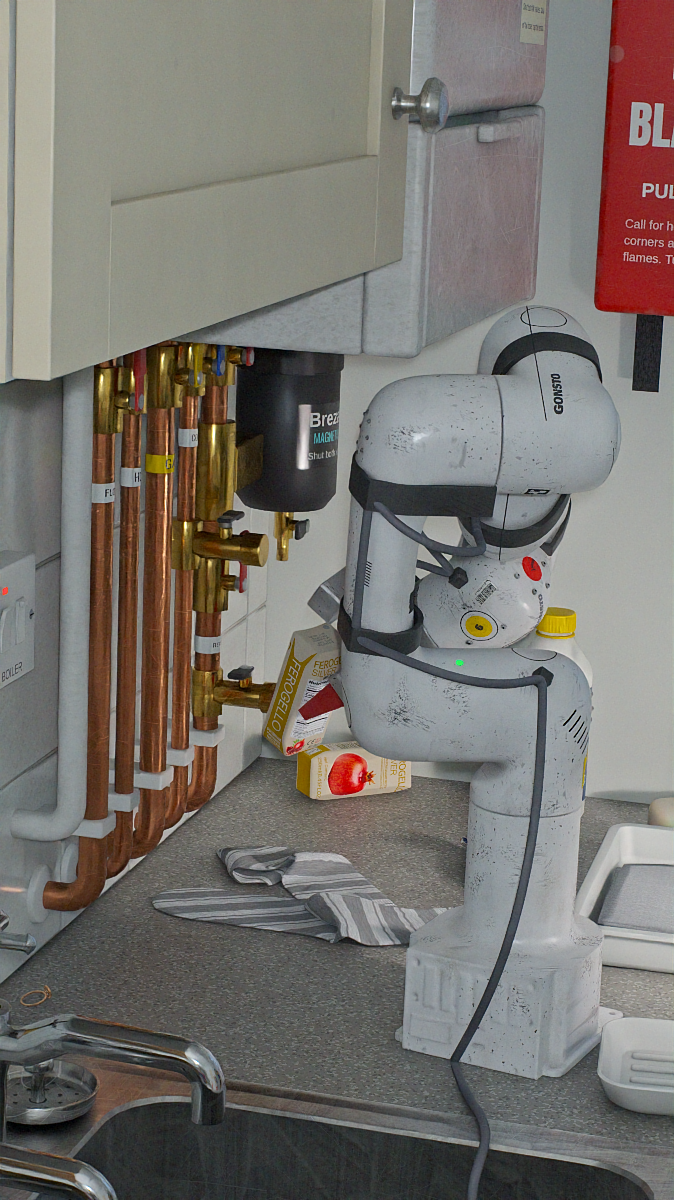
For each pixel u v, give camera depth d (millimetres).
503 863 1815
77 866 2027
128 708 1986
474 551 1743
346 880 2172
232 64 1321
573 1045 1821
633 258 2277
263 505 2226
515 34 1929
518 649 1817
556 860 1818
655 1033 1844
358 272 1565
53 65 1075
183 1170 1745
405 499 1711
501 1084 1784
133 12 1179
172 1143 1741
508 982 1788
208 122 1295
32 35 1074
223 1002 1909
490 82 1865
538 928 1824
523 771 1800
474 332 2373
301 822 2327
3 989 1916
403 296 1724
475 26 1803
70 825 1895
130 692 1984
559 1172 1673
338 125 1520
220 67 1304
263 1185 1733
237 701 2168
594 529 2381
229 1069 1791
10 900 1922
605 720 2417
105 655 1911
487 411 1707
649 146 2252
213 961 1988
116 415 1869
